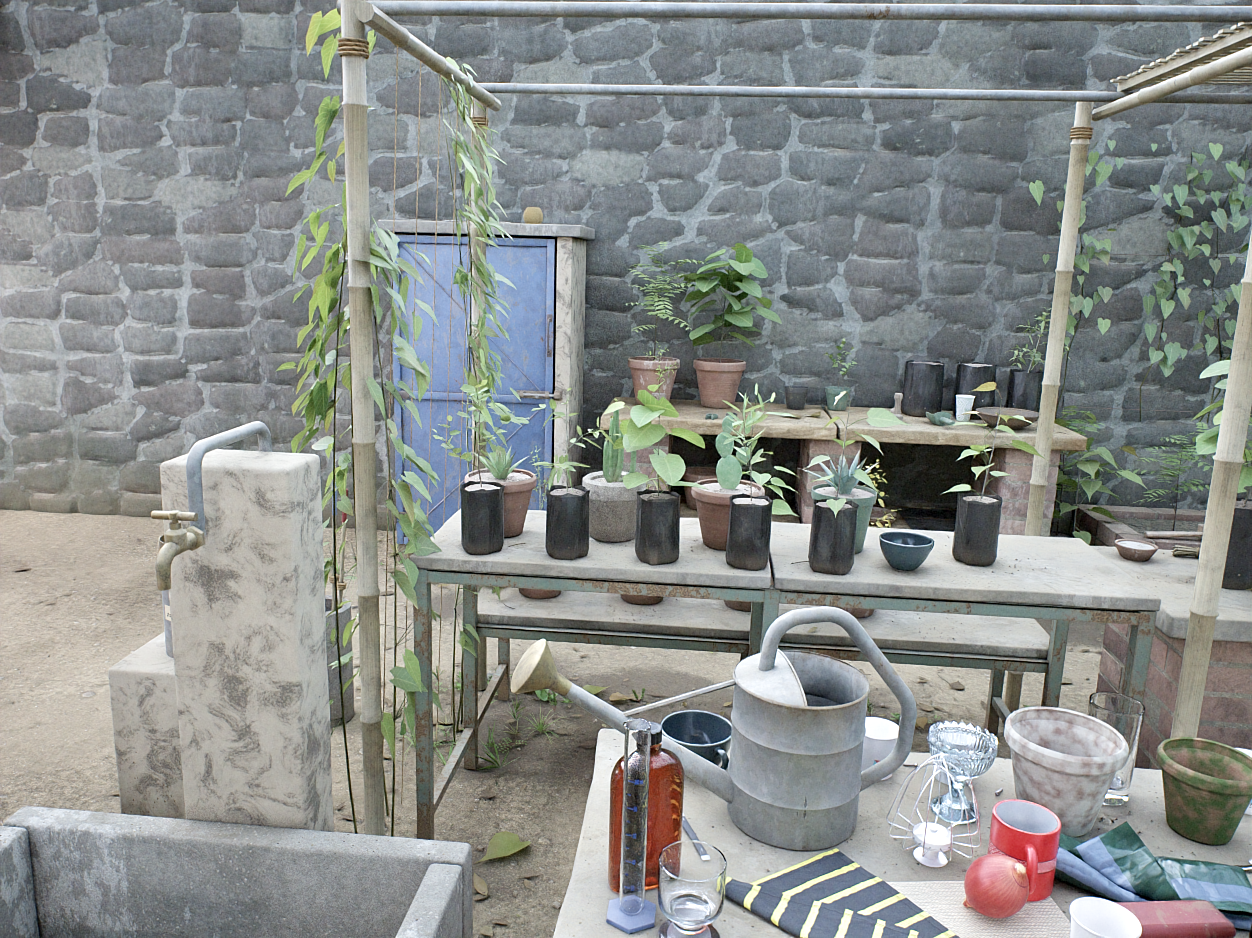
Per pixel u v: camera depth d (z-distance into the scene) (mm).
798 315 4541
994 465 4150
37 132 4710
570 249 4075
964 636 2574
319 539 1628
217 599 1553
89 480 5058
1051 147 4287
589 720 3008
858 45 4276
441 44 4431
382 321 4732
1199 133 4219
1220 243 4295
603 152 4481
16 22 4603
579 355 4471
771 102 4355
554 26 4383
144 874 1604
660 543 2086
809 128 4363
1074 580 2083
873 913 1167
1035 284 4406
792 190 4418
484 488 2136
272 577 1535
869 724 1526
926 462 4628
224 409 4906
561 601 2748
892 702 3198
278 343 4799
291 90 4547
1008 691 3023
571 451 4360
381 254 1967
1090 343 4436
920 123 4316
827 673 1415
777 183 4433
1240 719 2379
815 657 1421
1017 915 1173
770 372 4614
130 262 4799
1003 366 4503
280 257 4718
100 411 4974
